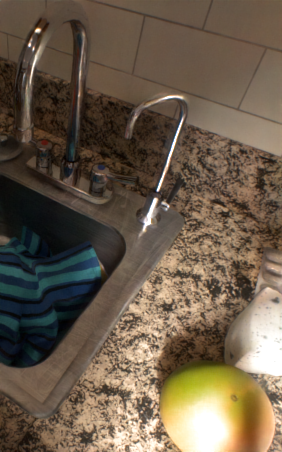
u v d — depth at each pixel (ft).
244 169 1.746
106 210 1.954
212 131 1.755
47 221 2.170
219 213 1.926
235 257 1.777
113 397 1.449
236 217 1.908
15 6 1.918
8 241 2.514
